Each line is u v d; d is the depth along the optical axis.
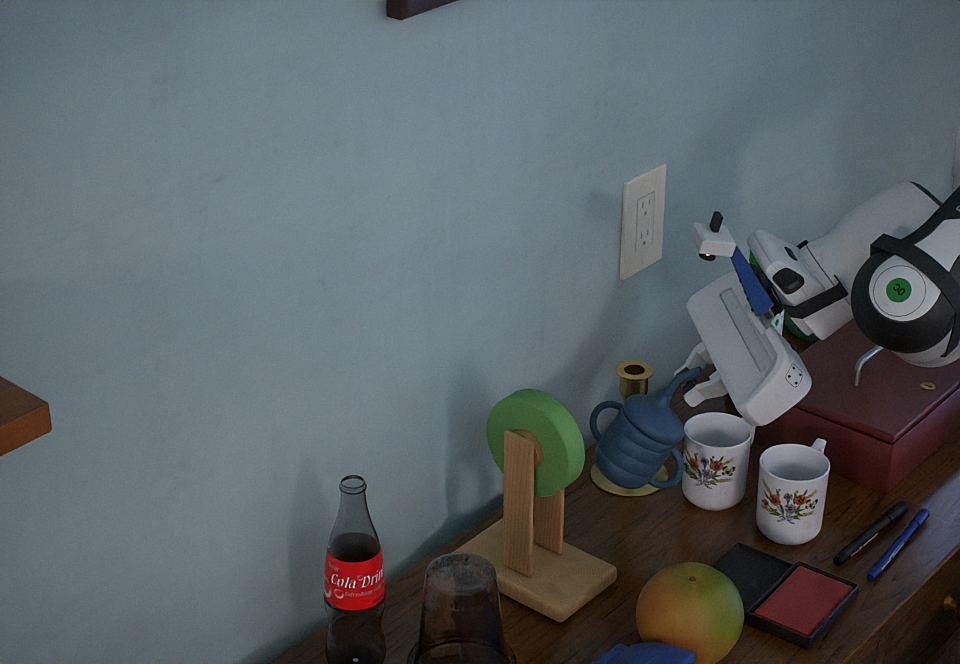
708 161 2.060
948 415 1.977
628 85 1.875
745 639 1.677
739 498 1.870
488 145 1.713
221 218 1.456
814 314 1.682
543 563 1.756
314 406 1.629
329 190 1.551
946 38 2.488
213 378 1.509
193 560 1.562
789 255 1.681
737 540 1.826
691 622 1.588
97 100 1.312
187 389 1.488
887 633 1.756
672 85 1.945
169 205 1.404
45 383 1.359
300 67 1.473
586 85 1.813
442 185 1.676
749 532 1.839
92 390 1.401
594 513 1.874
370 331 1.660
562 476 1.667
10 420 1.043
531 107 1.749
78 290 1.356
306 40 1.468
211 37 1.383
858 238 1.666
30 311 1.325
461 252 1.734
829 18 2.188
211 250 1.458
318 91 1.499
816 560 1.792
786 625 1.674
